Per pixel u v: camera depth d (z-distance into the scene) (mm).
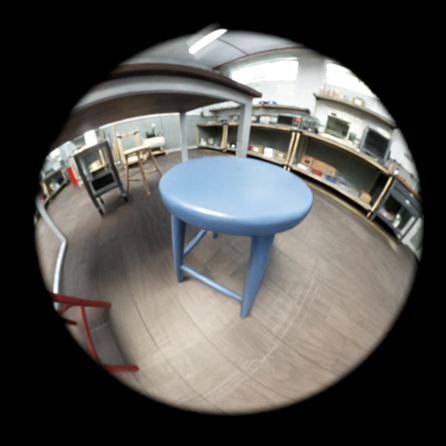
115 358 129
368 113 532
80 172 415
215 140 3567
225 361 234
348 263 535
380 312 223
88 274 349
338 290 415
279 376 172
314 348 234
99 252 469
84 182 476
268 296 431
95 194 606
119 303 316
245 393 128
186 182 162
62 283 218
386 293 292
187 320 339
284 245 645
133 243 566
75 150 868
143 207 826
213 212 111
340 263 541
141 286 403
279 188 170
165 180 164
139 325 279
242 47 715
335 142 1003
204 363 222
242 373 197
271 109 1844
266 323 346
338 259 564
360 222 924
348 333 231
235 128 2787
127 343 204
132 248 541
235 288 456
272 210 120
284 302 407
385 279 373
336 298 385
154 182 1192
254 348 273
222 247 613
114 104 183
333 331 267
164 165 1732
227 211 113
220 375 190
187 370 191
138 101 255
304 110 1342
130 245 553
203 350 260
